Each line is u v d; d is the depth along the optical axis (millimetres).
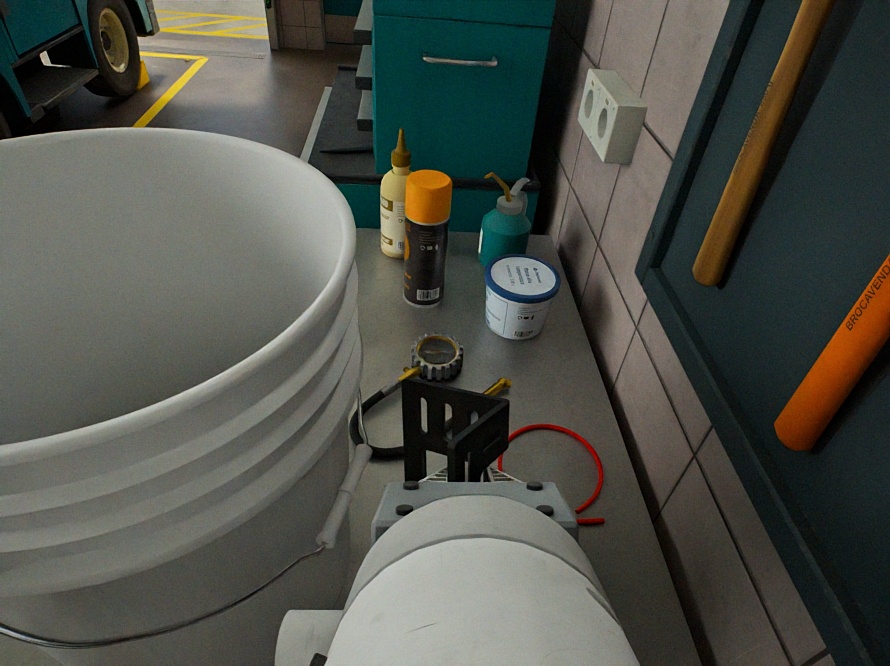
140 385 533
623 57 768
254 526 316
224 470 266
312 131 1288
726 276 486
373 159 1112
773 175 426
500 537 131
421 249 792
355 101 1349
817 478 375
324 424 327
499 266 809
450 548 125
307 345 280
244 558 328
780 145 418
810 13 354
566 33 1047
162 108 3610
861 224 343
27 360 440
